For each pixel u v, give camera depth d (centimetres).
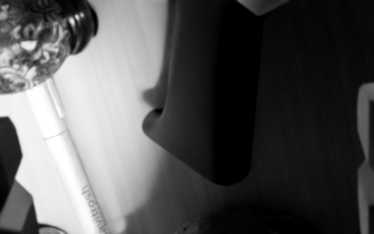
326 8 30.5
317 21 31.0
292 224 36.0
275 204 36.7
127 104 40.4
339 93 31.8
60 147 43.8
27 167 49.1
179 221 41.7
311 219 35.6
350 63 30.8
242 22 28.4
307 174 34.7
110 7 38.2
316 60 31.8
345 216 34.3
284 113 34.1
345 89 31.5
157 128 34.2
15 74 35.3
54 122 43.5
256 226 35.5
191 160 33.4
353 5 29.7
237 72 29.6
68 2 37.7
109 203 45.1
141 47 38.0
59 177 44.5
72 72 42.2
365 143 7.3
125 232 45.3
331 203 34.5
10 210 7.8
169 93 32.5
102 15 38.8
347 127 32.2
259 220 36.3
